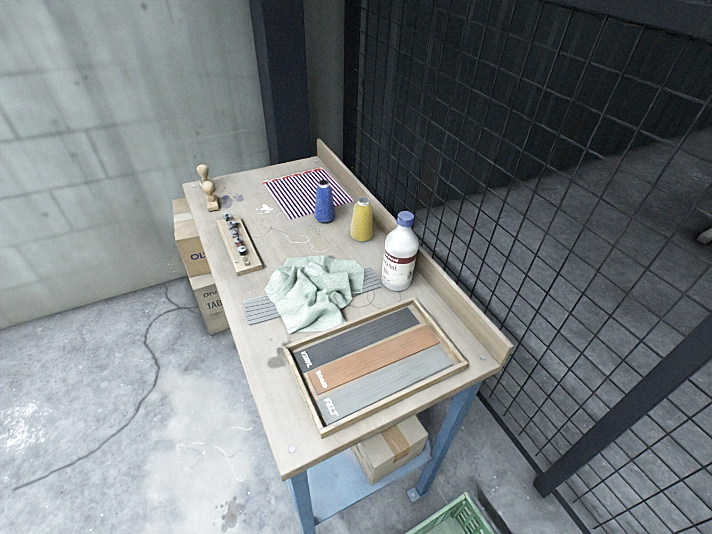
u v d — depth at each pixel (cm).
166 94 143.3
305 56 143.0
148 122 146.4
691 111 326.5
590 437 103.5
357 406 65.8
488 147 241.8
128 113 141.6
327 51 160.2
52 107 130.3
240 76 151.0
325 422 64.0
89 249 166.9
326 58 161.8
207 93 149.4
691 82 301.7
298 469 60.2
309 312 76.9
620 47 236.4
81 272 171.8
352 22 152.6
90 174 148.6
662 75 278.2
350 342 75.5
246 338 76.6
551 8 197.4
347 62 163.2
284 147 162.1
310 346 74.5
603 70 245.2
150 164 156.3
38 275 163.9
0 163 133.5
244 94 155.9
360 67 171.1
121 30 126.0
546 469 127.3
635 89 270.6
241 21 139.6
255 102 159.9
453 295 81.4
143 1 123.9
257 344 75.7
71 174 145.6
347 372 70.6
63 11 117.0
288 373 71.3
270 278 88.7
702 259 70.4
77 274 171.5
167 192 166.8
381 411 66.7
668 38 255.1
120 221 165.4
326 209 100.7
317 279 82.8
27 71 121.8
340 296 81.9
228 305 82.5
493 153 244.5
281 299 82.8
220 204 108.9
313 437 63.1
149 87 139.5
